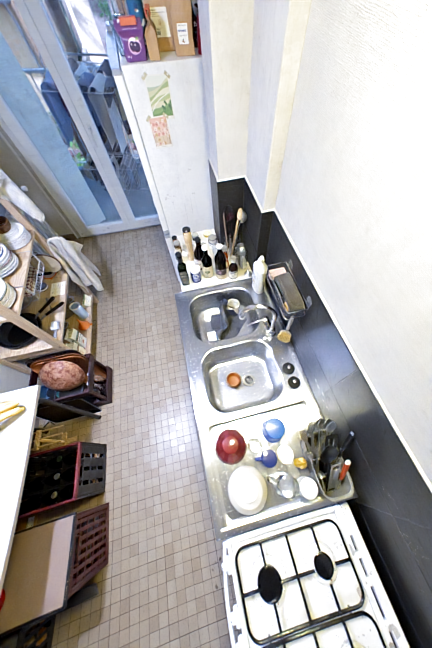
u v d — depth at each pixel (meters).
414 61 0.454
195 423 1.929
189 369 1.259
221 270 1.469
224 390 1.361
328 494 0.967
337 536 0.948
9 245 1.602
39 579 1.227
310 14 0.688
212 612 1.452
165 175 1.646
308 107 0.762
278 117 0.860
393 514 0.796
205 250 1.366
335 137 0.671
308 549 0.931
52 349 1.736
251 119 1.065
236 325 1.556
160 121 1.404
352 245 0.690
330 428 0.993
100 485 1.689
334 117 0.662
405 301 0.561
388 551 0.885
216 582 1.505
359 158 0.605
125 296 2.558
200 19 0.966
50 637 1.423
